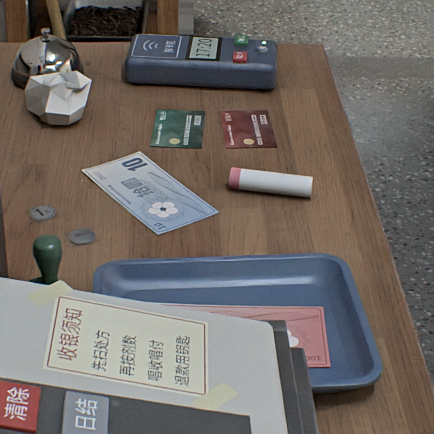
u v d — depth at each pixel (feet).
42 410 1.862
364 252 3.212
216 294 2.986
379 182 9.357
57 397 1.899
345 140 3.798
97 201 3.410
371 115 10.431
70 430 1.823
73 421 1.843
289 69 4.285
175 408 1.951
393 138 10.048
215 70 4.051
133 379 1.991
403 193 9.214
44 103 3.781
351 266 3.149
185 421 1.928
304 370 2.292
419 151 9.852
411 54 11.703
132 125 3.847
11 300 2.099
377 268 3.144
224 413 1.971
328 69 4.297
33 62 4.013
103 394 1.935
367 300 3.011
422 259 8.381
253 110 3.967
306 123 3.898
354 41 11.948
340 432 2.563
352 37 12.042
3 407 1.829
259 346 2.170
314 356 2.769
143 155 3.657
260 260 3.037
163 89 4.099
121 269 3.000
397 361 2.791
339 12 12.667
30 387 1.887
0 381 1.881
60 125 3.833
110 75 4.192
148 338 2.103
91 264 3.120
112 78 4.170
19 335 2.018
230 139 3.774
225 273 3.033
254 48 4.163
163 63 4.052
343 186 3.531
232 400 2.011
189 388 2.008
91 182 3.507
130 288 2.993
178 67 4.054
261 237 3.264
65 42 4.094
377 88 10.946
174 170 3.587
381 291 3.049
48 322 2.071
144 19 9.764
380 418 2.607
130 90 4.085
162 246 3.209
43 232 3.253
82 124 3.844
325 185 3.533
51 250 2.820
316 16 12.535
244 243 3.234
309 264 3.054
